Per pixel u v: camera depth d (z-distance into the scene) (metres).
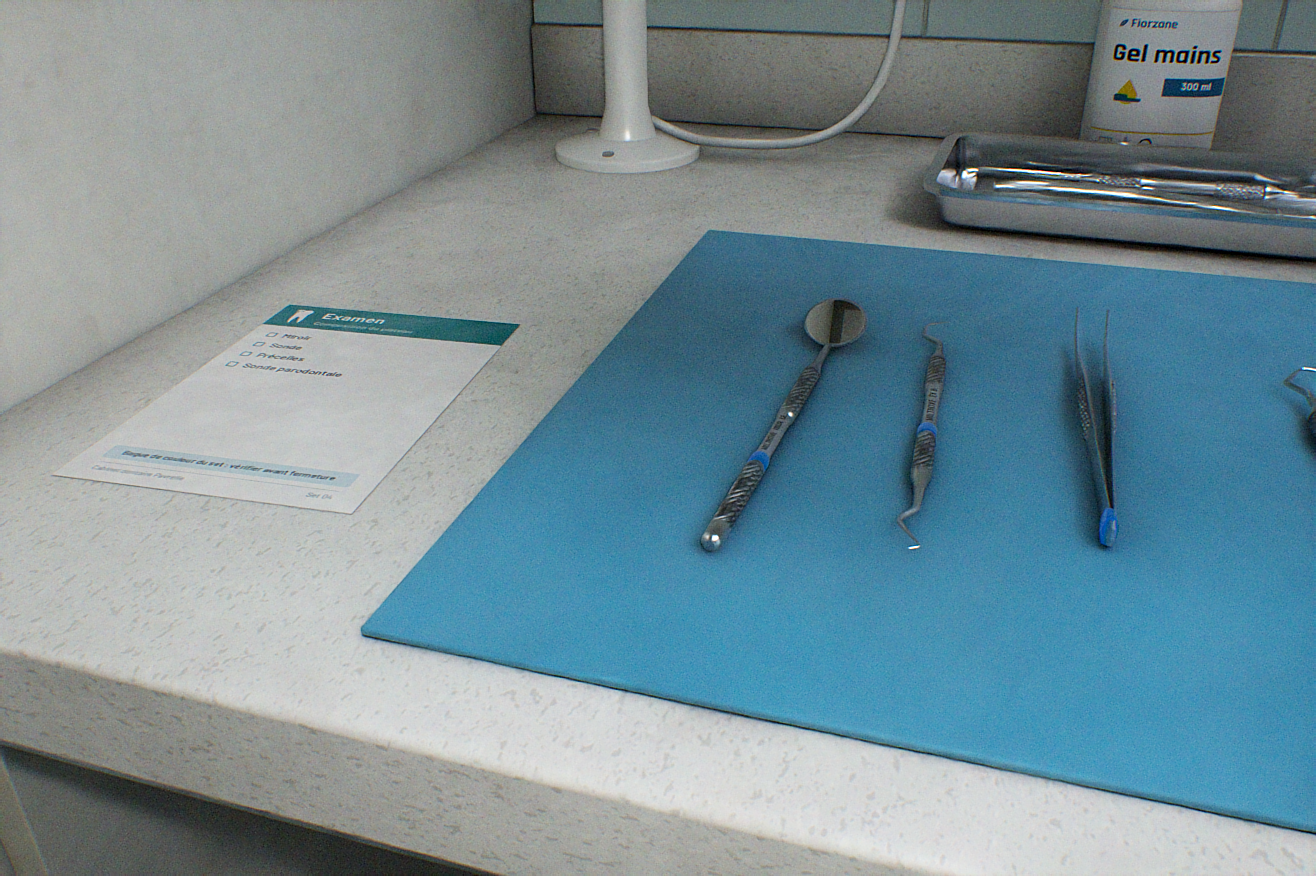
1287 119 0.653
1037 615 0.281
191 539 0.322
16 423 0.387
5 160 0.386
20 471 0.358
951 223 0.558
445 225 0.575
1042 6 0.672
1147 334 0.433
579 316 0.465
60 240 0.414
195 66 0.468
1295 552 0.303
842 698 0.255
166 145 0.459
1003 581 0.293
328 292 0.494
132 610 0.293
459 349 0.436
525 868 0.257
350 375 0.417
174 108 0.460
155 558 0.314
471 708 0.258
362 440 0.372
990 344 0.427
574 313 0.468
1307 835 0.222
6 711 0.294
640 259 0.525
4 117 0.383
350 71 0.576
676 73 0.753
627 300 0.480
